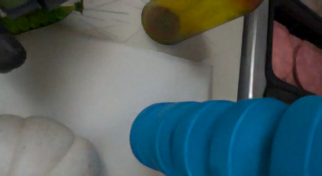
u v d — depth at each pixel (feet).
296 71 1.327
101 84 0.638
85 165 0.399
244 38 1.018
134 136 0.625
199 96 0.828
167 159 0.510
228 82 0.920
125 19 0.700
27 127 0.386
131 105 0.680
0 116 0.396
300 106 0.300
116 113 0.652
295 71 1.335
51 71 0.572
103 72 0.645
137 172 0.667
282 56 1.257
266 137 0.316
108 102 0.643
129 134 0.666
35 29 0.530
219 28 0.925
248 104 0.382
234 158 0.334
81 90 0.607
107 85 0.647
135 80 0.697
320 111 0.274
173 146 0.460
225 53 0.929
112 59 0.663
